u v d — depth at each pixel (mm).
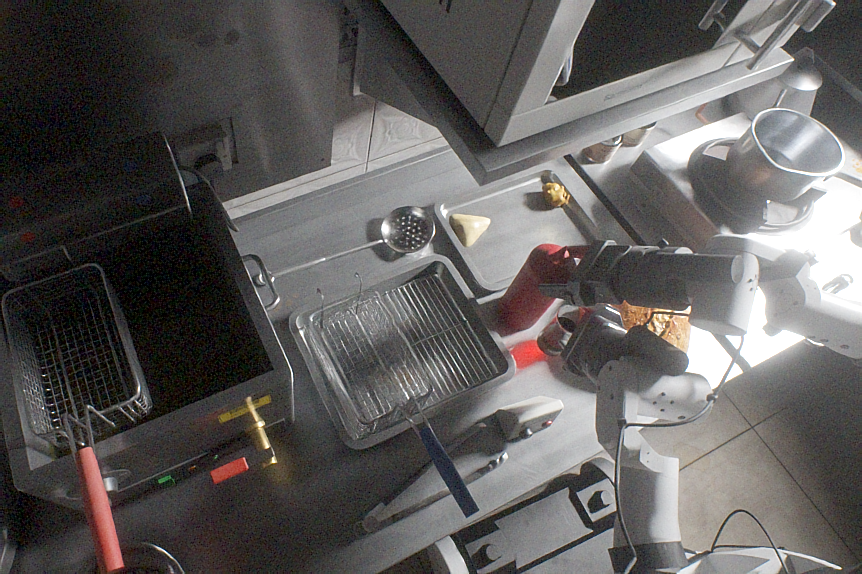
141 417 753
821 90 1453
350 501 913
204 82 869
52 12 683
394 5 736
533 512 1550
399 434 970
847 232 1223
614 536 694
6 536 814
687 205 1158
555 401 930
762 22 669
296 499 912
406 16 718
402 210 1183
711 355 1064
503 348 1004
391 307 1090
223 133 954
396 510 908
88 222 743
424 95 706
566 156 1323
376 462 945
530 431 943
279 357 735
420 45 712
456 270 1081
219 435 789
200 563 860
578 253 942
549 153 670
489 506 916
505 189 1243
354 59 978
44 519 882
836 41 1425
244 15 803
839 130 1381
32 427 674
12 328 780
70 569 849
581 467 1728
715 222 1122
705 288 717
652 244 1188
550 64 550
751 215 1133
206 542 875
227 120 966
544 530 1528
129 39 757
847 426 1895
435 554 1615
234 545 874
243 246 1150
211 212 846
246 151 1038
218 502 905
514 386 1020
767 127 1138
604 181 1270
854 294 1143
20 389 682
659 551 648
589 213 1196
